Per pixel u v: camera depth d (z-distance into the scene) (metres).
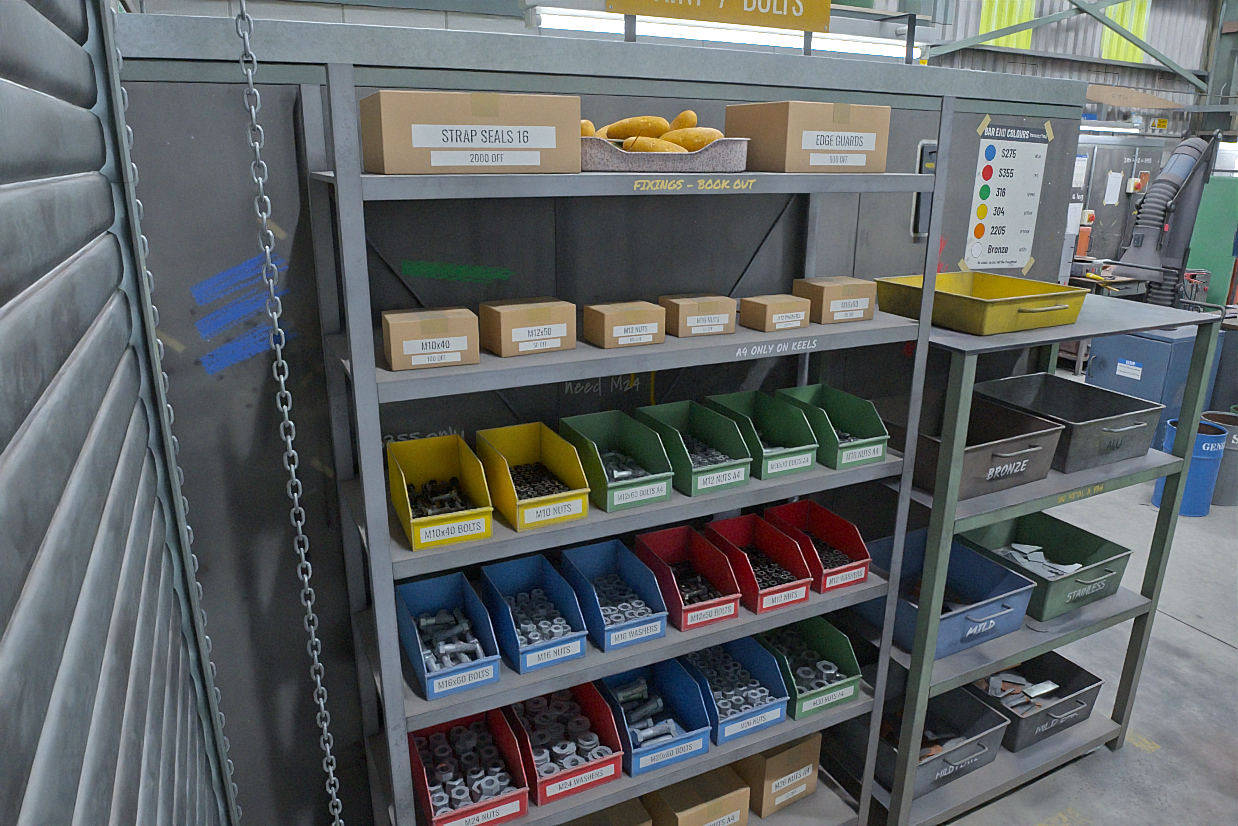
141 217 1.124
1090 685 2.583
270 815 1.909
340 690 1.905
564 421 1.765
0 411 0.442
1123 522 4.243
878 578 1.993
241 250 1.567
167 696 0.963
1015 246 2.505
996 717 2.399
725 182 1.481
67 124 0.762
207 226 1.530
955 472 1.853
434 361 1.389
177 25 1.418
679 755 1.848
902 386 2.449
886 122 1.734
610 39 3.976
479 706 1.551
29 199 0.582
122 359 1.009
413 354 1.372
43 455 0.525
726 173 1.547
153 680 0.874
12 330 0.497
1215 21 12.405
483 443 1.635
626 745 1.810
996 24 10.598
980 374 2.590
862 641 2.683
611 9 1.774
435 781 1.736
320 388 1.703
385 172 1.302
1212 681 2.926
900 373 2.431
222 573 1.713
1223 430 4.284
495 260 1.795
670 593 1.793
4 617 0.405
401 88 1.617
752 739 1.929
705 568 1.933
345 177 1.198
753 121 1.711
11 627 0.434
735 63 1.917
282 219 1.584
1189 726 2.691
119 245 1.052
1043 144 2.444
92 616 0.608
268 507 1.720
